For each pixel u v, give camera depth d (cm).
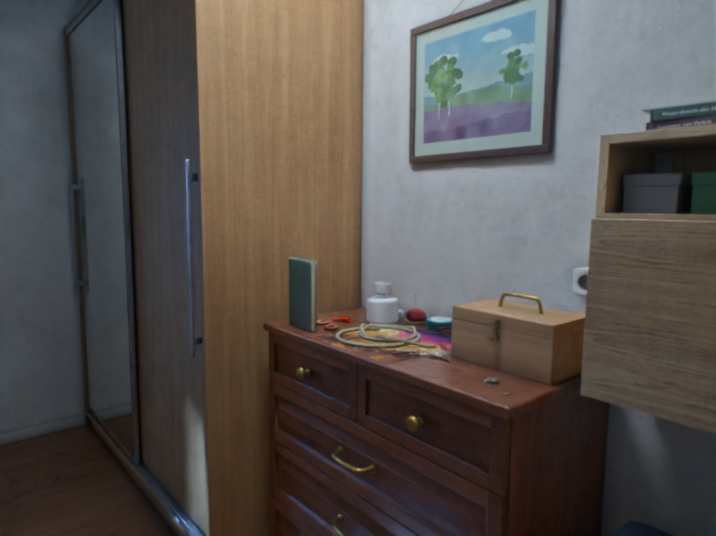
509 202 144.4
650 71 115.1
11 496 217.7
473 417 103.6
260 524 176.6
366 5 183.1
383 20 177.2
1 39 248.6
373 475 129.0
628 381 98.1
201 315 167.8
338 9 176.9
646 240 94.0
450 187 159.9
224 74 152.9
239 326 164.1
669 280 91.6
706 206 92.3
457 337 126.3
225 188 156.5
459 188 157.3
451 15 152.6
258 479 174.3
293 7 165.6
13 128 254.8
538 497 108.4
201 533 179.2
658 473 119.6
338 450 137.2
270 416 166.4
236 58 154.8
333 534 143.9
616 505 127.5
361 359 127.4
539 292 139.3
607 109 122.6
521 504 104.2
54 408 278.3
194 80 159.5
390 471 124.0
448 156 157.7
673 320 91.6
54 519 202.0
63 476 233.6
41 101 261.2
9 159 255.0
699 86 108.3
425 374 114.5
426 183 167.3
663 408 93.8
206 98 150.1
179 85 168.4
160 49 178.5
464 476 106.5
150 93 188.8
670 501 118.1
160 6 175.8
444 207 162.3
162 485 209.4
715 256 86.1
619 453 126.0
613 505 128.1
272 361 163.0
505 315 115.9
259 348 169.6
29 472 237.0
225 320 160.7
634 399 97.5
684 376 90.9
